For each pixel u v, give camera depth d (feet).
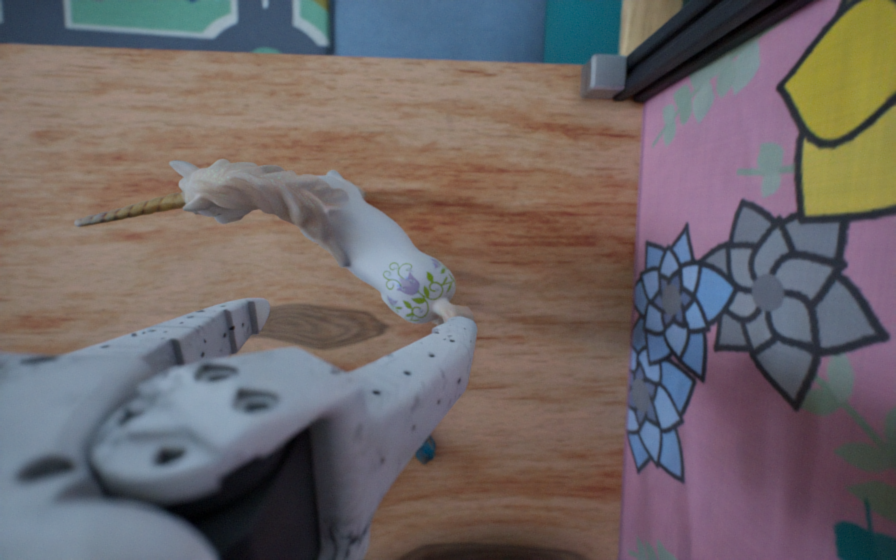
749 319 0.525
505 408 0.826
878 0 0.374
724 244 0.568
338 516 0.221
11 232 0.710
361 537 0.233
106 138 0.705
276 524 0.164
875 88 0.377
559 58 2.619
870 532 0.385
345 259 0.537
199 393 0.166
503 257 0.787
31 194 0.706
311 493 0.209
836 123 0.413
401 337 0.790
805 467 0.450
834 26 0.414
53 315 0.733
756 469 0.516
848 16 0.401
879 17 0.374
